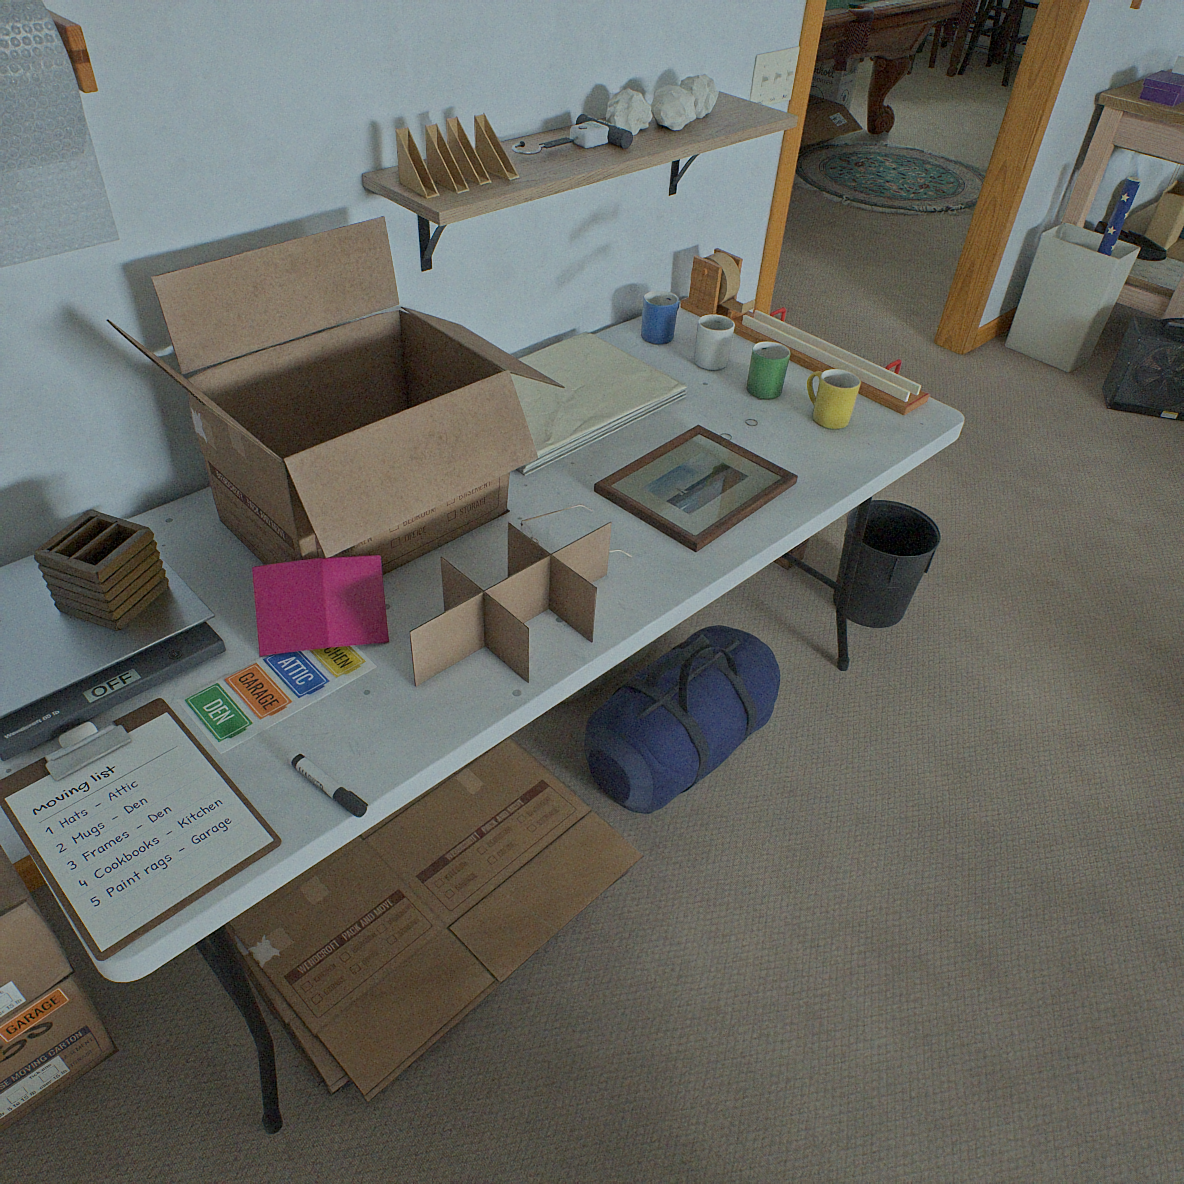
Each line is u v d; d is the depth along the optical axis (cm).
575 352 208.6
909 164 555.4
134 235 142.0
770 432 193.6
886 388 203.5
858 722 235.3
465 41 163.0
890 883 202.2
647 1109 166.5
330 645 139.4
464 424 146.8
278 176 152.6
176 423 162.4
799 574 276.2
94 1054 165.3
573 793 207.7
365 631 142.3
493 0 162.7
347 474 135.7
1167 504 311.7
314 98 150.1
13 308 135.8
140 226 142.0
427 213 153.0
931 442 193.9
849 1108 168.3
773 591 270.1
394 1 151.0
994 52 734.0
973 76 718.9
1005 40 739.8
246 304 148.0
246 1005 142.4
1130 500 312.4
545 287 205.8
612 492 172.4
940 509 303.5
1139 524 302.7
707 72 206.3
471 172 160.8
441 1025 169.7
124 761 125.2
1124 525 301.9
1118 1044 179.0
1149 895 203.1
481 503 163.0
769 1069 172.6
